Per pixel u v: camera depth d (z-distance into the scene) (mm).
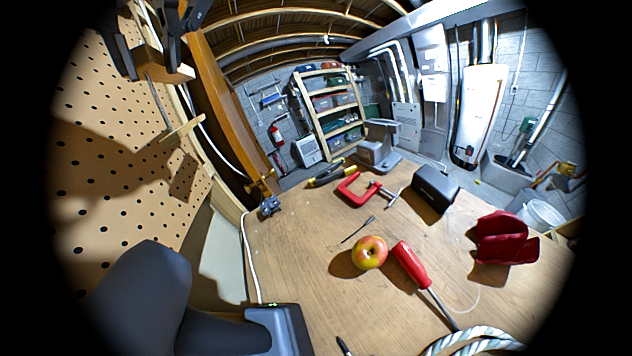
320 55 1404
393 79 1081
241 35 405
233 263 247
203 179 196
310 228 256
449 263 60
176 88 165
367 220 213
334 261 173
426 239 118
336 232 225
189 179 144
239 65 809
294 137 2261
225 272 187
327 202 304
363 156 346
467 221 77
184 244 121
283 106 1890
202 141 385
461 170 729
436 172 161
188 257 111
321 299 113
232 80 1096
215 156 493
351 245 189
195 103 333
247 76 1297
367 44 839
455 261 54
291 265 187
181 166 127
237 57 638
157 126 64
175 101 122
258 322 51
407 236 147
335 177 358
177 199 96
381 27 475
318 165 2285
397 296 73
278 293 134
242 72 1099
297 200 351
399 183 253
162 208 60
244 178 722
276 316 61
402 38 453
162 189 69
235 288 170
